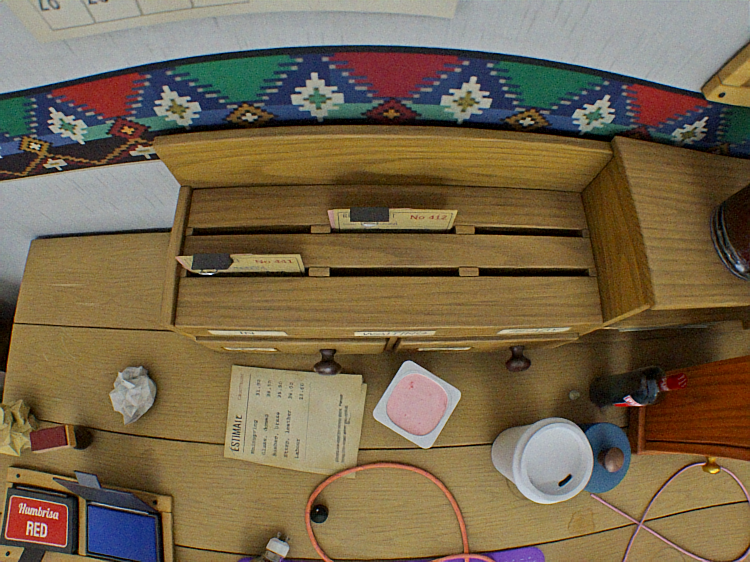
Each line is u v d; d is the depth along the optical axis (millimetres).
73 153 338
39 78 239
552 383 459
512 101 298
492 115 317
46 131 299
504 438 407
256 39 240
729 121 278
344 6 205
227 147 322
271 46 247
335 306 350
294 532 408
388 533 409
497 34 234
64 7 182
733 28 196
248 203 378
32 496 386
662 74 243
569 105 295
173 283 347
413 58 261
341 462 431
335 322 346
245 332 358
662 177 298
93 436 431
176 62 251
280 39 242
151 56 241
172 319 341
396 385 400
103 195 424
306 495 421
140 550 380
